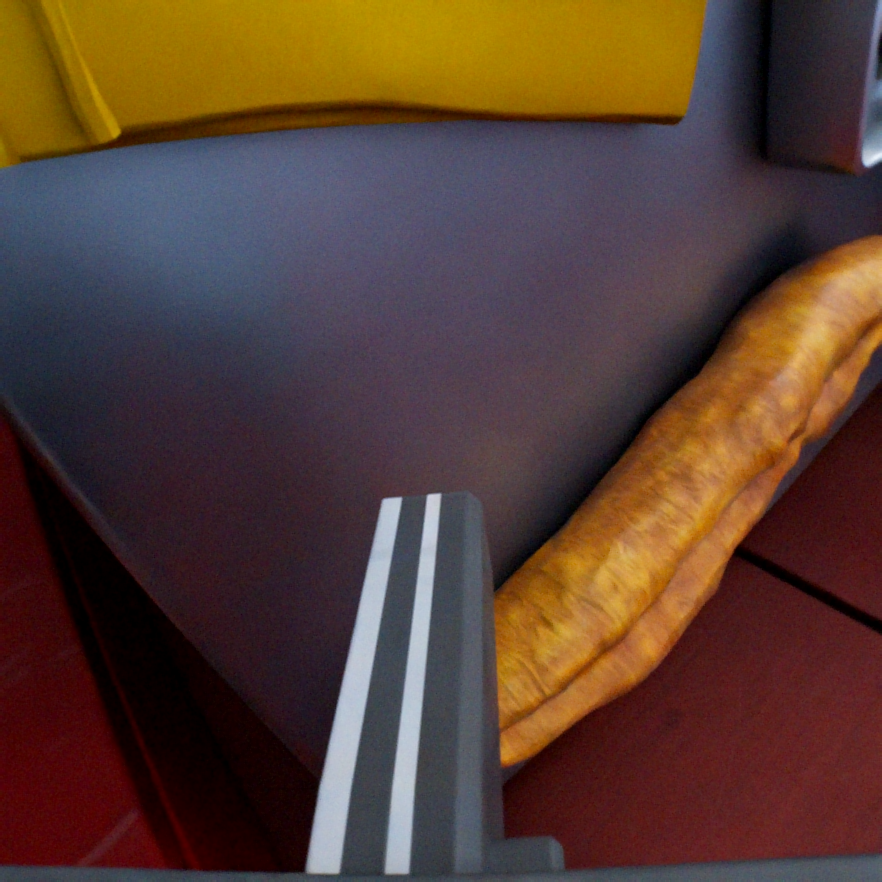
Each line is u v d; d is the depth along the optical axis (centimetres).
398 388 14.1
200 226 10.3
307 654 15.4
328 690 16.3
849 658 26.8
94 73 7.3
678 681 28.4
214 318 11.1
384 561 8.8
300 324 12.1
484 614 8.3
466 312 14.5
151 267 10.1
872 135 19.5
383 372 13.7
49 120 7.5
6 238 8.7
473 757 6.1
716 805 24.0
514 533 18.6
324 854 5.3
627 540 17.4
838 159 17.5
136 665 27.0
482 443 16.4
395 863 5.2
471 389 15.4
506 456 17.1
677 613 18.6
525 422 17.1
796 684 26.7
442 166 12.7
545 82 11.4
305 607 14.8
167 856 15.7
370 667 7.1
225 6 7.8
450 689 6.7
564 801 25.8
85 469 10.6
